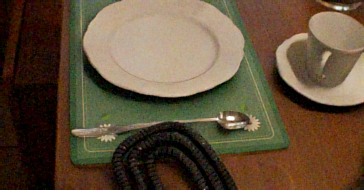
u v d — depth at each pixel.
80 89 0.619
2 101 1.614
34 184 1.336
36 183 1.336
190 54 0.672
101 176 0.537
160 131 0.561
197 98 0.624
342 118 0.626
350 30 0.651
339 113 0.632
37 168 1.306
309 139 0.597
